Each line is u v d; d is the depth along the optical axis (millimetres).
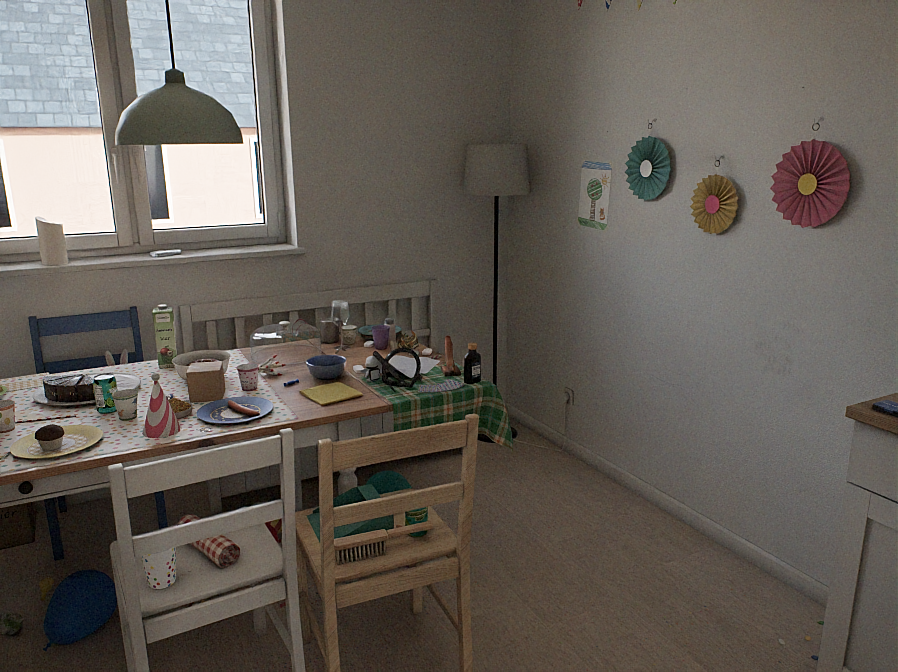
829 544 2417
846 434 2310
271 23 3308
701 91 2652
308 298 3458
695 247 2774
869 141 2124
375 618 2415
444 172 3696
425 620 2403
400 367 2652
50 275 2971
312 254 3470
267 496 3261
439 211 3734
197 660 2226
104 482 2006
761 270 2519
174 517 3084
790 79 2326
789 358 2463
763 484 2630
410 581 1935
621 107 3039
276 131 3429
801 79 2291
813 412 2407
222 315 3285
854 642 1915
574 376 3583
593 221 3296
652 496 3159
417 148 3597
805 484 2471
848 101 2165
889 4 2024
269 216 3484
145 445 1982
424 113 3571
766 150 2439
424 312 3830
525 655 2234
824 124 2242
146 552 1660
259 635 2325
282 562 1941
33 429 2101
